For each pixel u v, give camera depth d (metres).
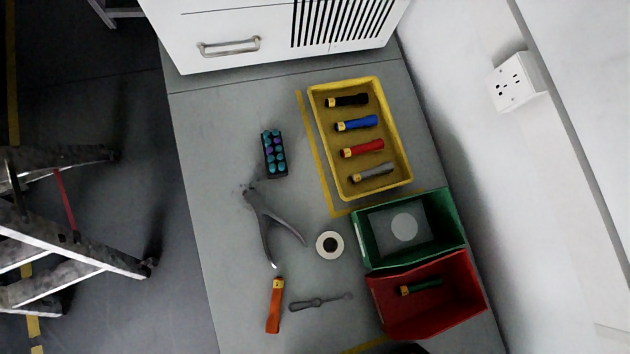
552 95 0.464
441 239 0.729
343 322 0.662
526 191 0.579
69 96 1.401
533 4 0.470
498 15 0.515
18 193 0.729
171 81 0.711
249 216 0.675
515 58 0.471
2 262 0.770
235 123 0.718
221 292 0.628
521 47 0.489
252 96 0.743
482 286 0.747
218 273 0.635
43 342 1.159
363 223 0.720
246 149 0.709
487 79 0.538
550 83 0.469
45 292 0.968
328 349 0.643
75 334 1.189
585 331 0.516
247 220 0.672
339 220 0.714
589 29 0.401
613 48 0.379
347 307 0.671
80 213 1.297
